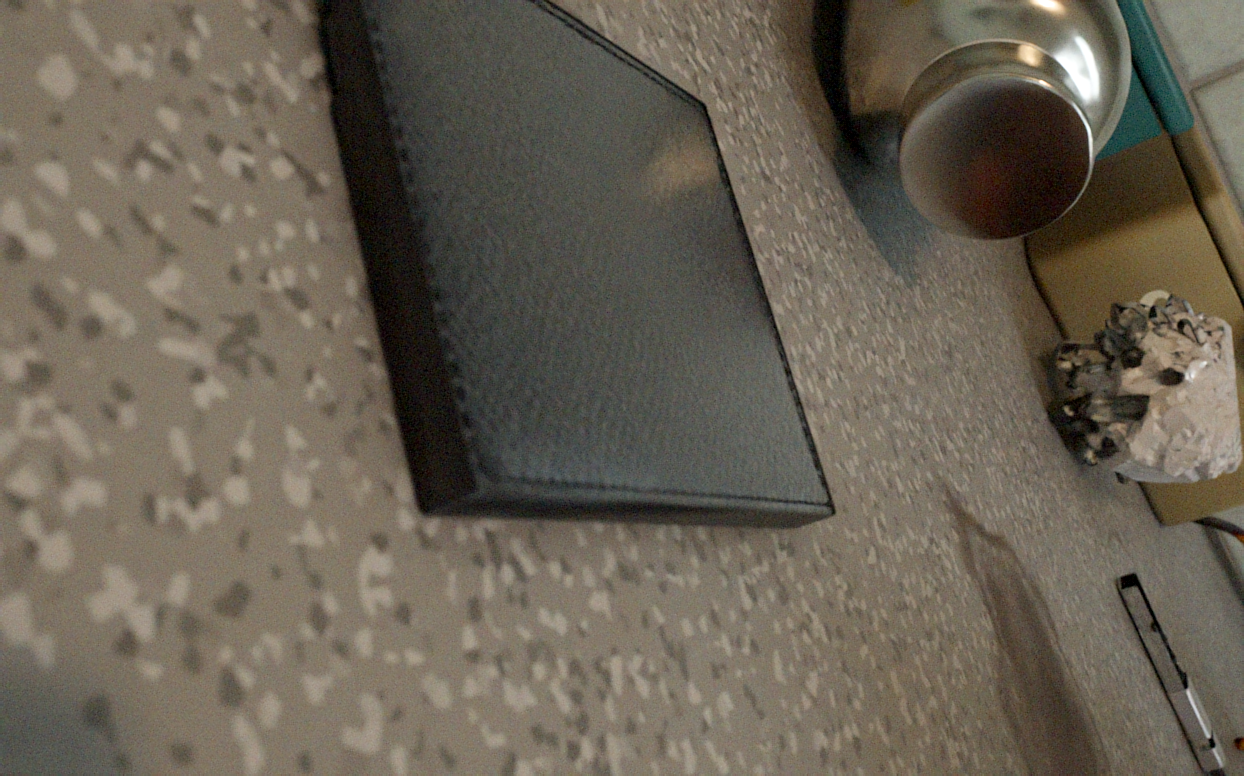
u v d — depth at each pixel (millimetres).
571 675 144
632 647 157
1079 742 324
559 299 159
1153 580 526
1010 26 324
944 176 316
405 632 123
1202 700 516
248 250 125
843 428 259
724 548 190
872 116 345
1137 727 390
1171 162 564
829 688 204
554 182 170
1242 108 645
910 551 266
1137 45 500
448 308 137
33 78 109
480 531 140
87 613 94
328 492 121
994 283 473
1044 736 296
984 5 324
